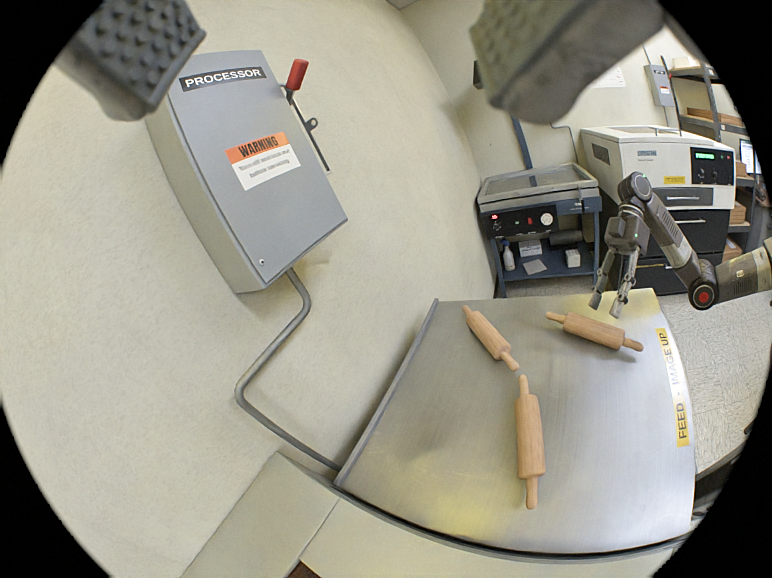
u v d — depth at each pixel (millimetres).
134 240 208
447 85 1533
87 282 145
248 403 302
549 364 370
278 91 264
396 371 683
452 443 342
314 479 281
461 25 1075
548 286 1732
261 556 159
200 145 188
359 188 605
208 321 302
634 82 600
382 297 653
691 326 606
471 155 1808
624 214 293
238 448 300
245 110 227
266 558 156
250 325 361
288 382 406
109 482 92
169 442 209
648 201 254
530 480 209
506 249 1735
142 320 216
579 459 205
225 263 281
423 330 608
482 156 1827
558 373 345
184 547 131
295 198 299
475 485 261
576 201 1116
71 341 114
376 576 128
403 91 892
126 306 197
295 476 289
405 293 748
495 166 1826
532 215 1319
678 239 219
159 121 166
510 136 1586
